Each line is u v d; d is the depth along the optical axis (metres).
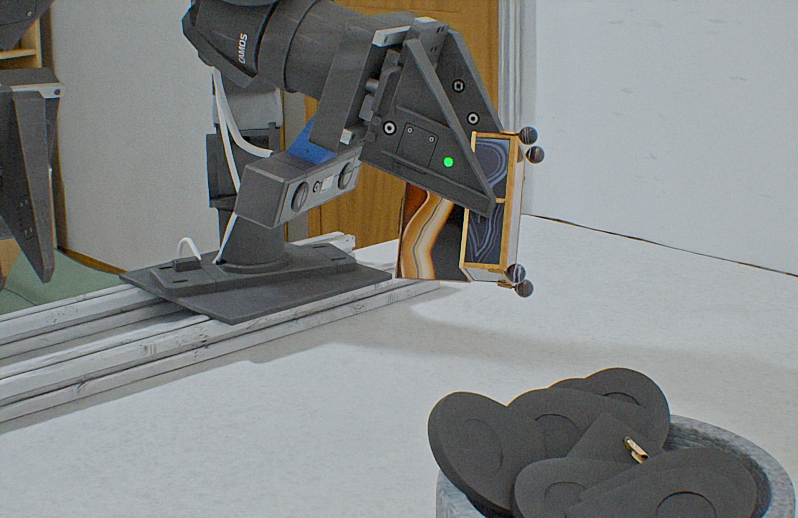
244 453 0.807
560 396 0.620
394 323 1.069
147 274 1.098
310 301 1.029
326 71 0.644
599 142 1.356
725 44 1.203
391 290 1.123
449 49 0.677
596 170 1.368
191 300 1.021
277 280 1.069
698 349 0.993
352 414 0.872
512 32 1.393
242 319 0.979
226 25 0.658
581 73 1.357
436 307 1.112
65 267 2.448
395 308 1.110
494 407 0.587
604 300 1.126
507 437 0.582
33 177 0.617
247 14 0.654
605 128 1.346
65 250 4.061
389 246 1.321
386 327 1.059
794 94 1.160
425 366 0.965
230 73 0.678
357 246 2.983
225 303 1.012
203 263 1.096
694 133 1.255
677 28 1.244
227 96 0.998
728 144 1.227
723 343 1.006
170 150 3.467
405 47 0.606
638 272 1.215
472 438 0.563
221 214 1.064
